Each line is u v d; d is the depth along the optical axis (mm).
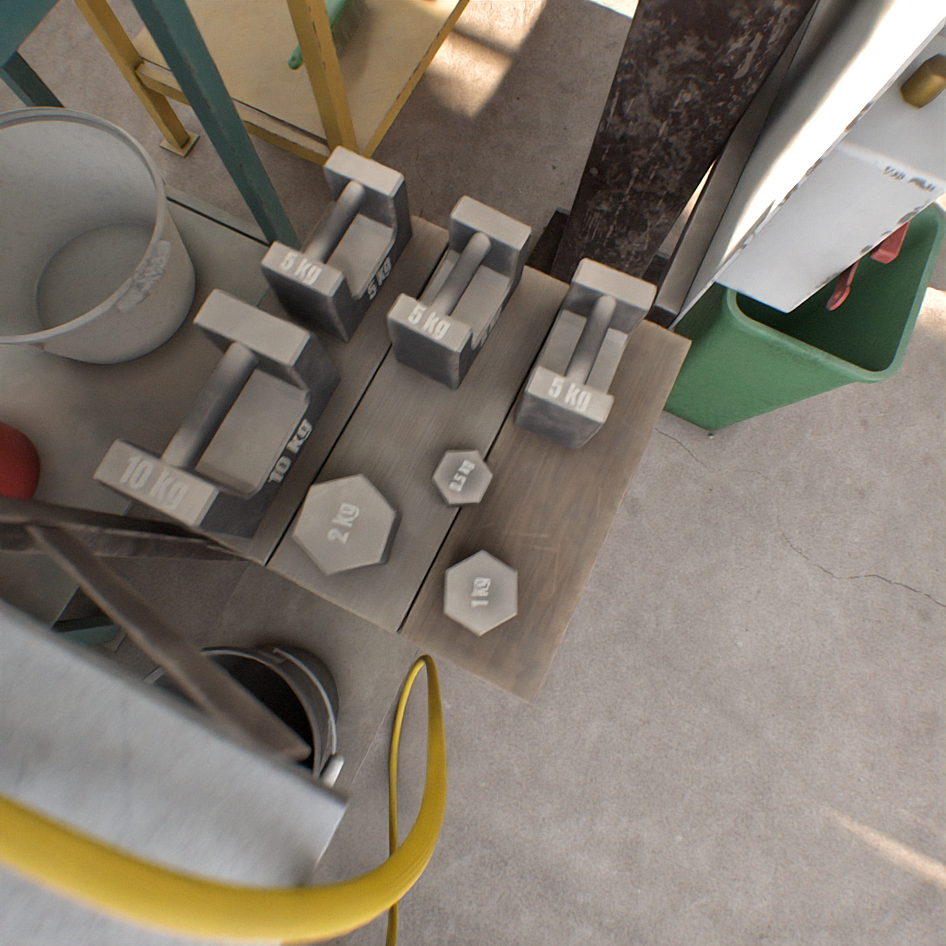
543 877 926
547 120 1260
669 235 1201
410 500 477
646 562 1045
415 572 464
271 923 159
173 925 151
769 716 990
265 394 450
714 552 1052
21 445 826
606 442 493
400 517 460
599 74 1291
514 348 511
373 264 488
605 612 1023
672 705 990
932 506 1081
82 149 822
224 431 442
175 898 153
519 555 469
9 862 154
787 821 953
